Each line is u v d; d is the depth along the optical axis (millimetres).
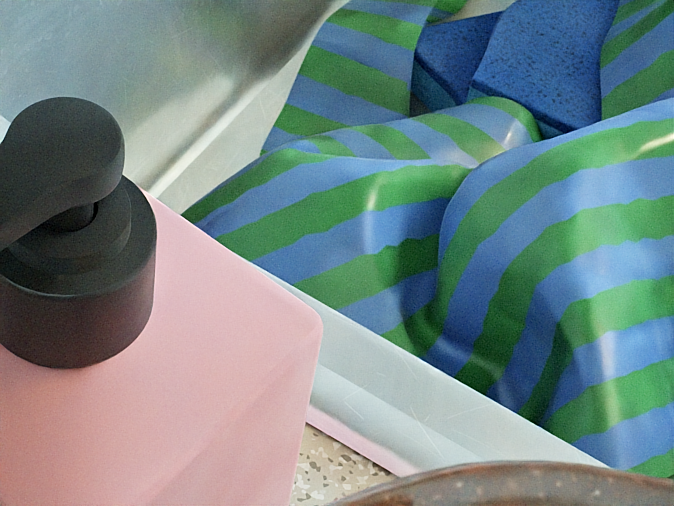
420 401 474
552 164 623
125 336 312
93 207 321
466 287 629
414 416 471
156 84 700
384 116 778
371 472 461
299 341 333
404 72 776
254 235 641
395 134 699
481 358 647
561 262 600
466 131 714
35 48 600
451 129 713
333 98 779
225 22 733
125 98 681
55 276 296
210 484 332
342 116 777
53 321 299
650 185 635
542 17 765
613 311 594
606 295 596
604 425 577
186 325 326
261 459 352
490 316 631
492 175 631
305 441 465
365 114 778
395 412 470
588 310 590
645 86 711
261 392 326
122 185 305
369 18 790
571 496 179
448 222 639
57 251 293
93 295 295
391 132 700
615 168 626
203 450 317
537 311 610
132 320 310
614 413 579
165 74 704
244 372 325
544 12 767
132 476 307
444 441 466
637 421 583
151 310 320
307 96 780
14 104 604
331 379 475
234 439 329
